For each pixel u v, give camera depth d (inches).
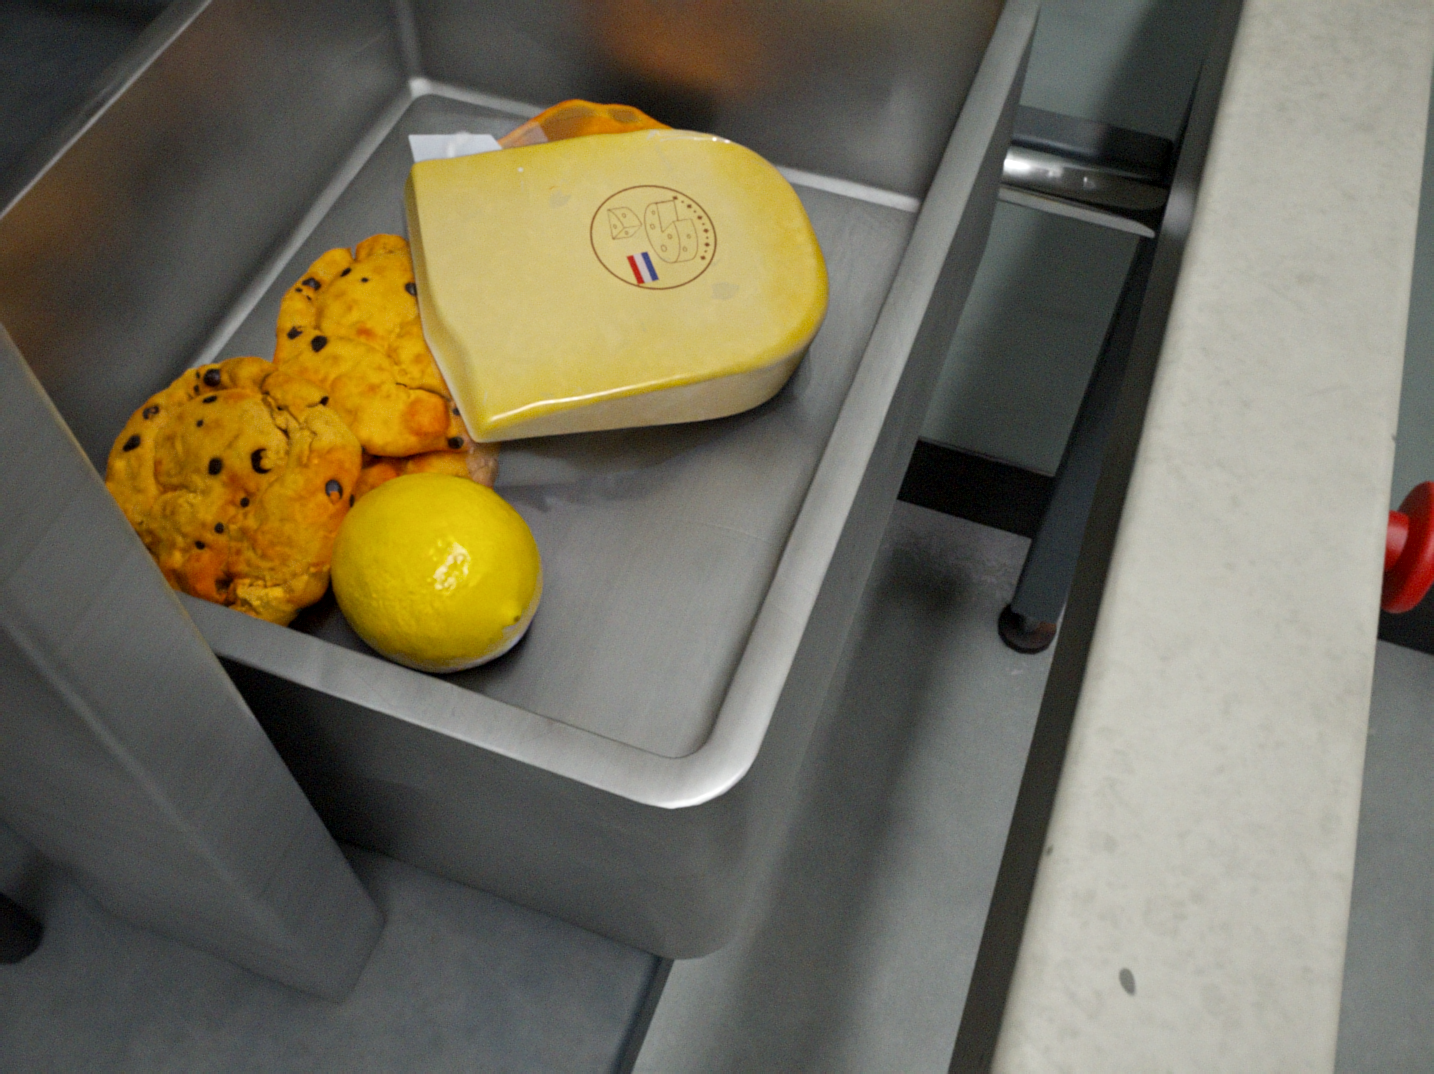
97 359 17.76
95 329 17.55
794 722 14.07
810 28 19.90
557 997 15.07
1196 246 15.28
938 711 43.33
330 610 17.39
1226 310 14.66
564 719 16.51
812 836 40.90
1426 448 37.76
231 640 12.26
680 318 17.77
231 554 16.09
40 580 7.97
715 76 21.22
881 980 38.45
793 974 38.54
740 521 18.21
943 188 15.76
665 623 17.30
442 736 11.85
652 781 11.49
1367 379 14.11
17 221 15.72
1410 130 16.39
